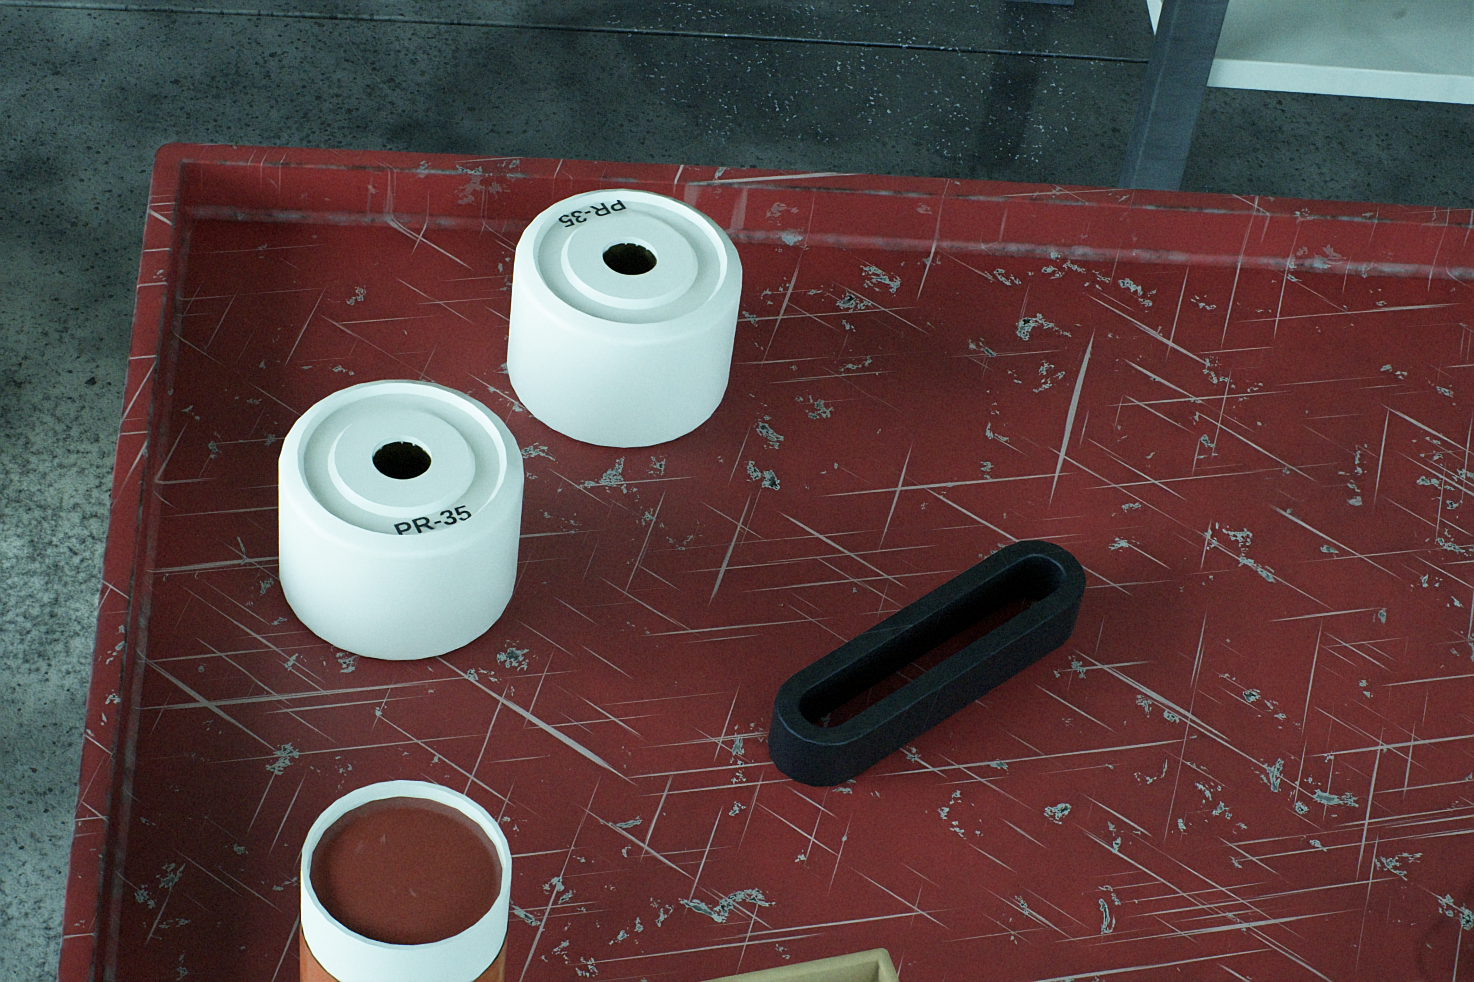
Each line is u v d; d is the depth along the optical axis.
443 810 0.802
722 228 1.308
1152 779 1.137
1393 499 1.249
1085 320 1.301
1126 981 1.074
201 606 1.142
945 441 1.243
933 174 2.494
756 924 1.073
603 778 1.109
